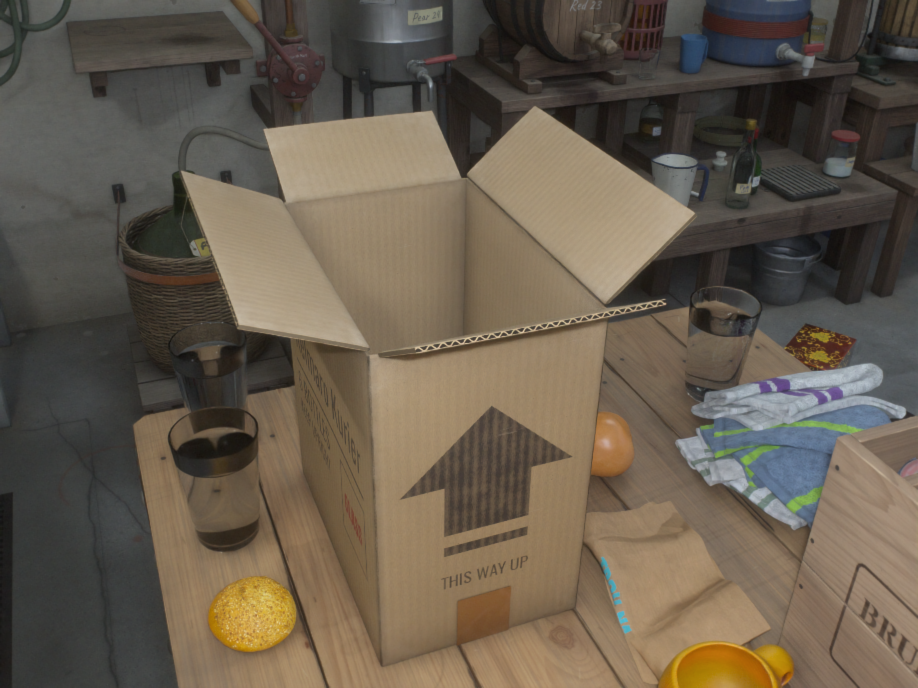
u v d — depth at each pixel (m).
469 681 0.772
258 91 2.721
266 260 0.683
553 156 0.812
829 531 0.680
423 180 0.877
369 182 0.863
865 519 0.643
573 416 0.718
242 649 0.784
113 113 2.679
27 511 2.198
